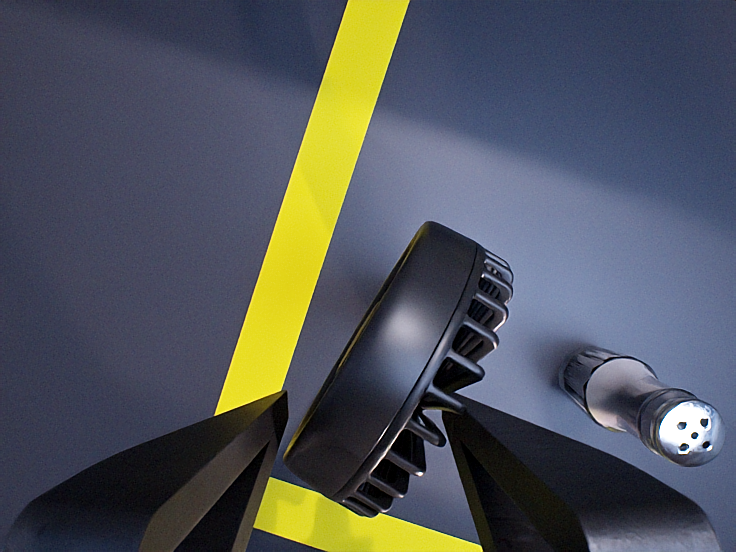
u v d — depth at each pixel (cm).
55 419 31.5
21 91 30.4
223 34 30.0
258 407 12.0
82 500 6.8
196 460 8.5
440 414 31.0
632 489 7.3
